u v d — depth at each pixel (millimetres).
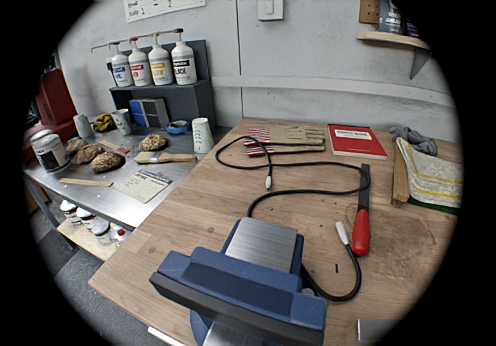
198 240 334
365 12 494
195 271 139
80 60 1001
